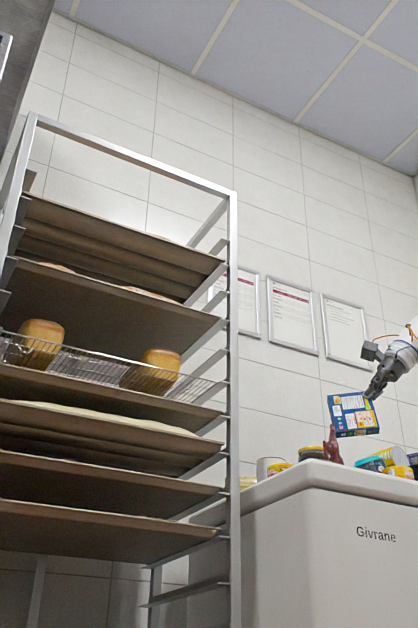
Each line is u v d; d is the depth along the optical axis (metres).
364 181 3.358
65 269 1.631
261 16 2.792
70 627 1.661
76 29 2.801
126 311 1.691
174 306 1.690
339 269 2.906
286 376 2.433
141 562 1.682
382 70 3.021
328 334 2.654
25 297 1.638
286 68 3.014
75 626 1.668
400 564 1.387
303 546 1.334
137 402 1.503
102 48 2.826
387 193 3.411
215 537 1.421
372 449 2.471
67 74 2.639
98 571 1.759
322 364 2.560
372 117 3.259
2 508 1.246
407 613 1.336
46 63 2.609
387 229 3.249
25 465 1.309
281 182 3.005
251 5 2.750
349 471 1.435
